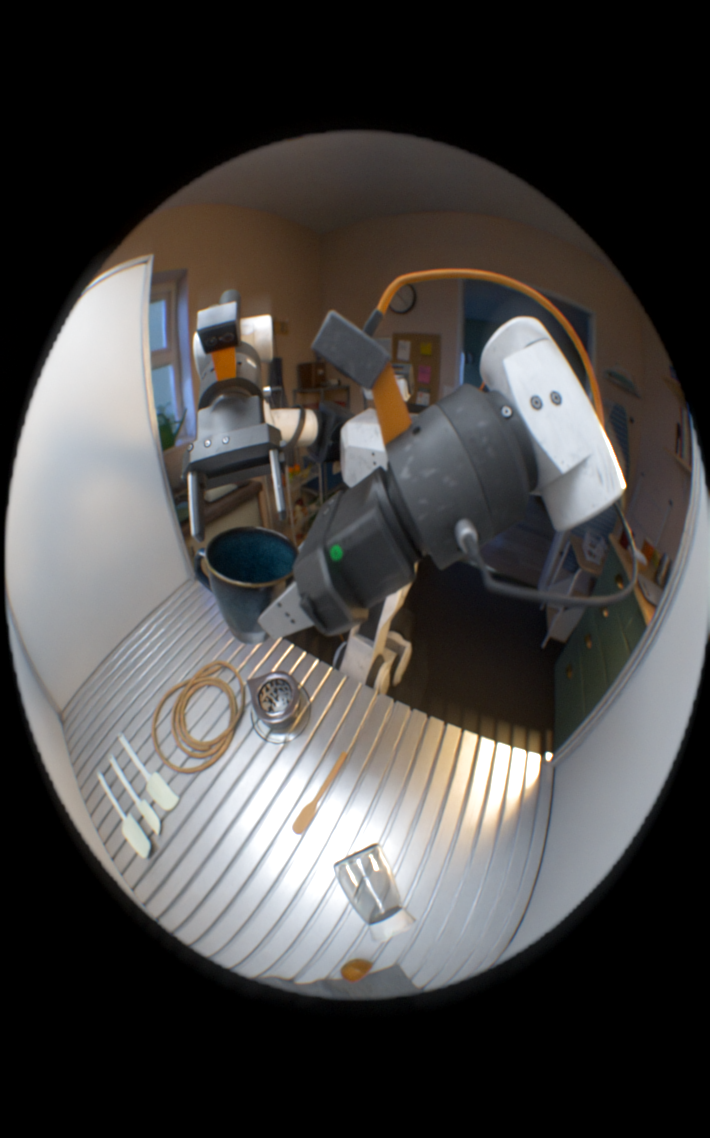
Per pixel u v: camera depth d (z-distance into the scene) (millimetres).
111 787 285
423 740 469
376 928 183
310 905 239
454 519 136
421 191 791
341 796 391
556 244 653
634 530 1096
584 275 659
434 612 1885
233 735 461
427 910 231
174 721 457
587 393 1166
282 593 186
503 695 1345
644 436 894
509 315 3092
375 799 396
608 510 1286
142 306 370
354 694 552
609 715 253
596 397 107
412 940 187
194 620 695
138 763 350
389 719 508
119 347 369
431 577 2187
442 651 1623
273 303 1474
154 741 401
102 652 524
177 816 306
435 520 138
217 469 257
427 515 138
